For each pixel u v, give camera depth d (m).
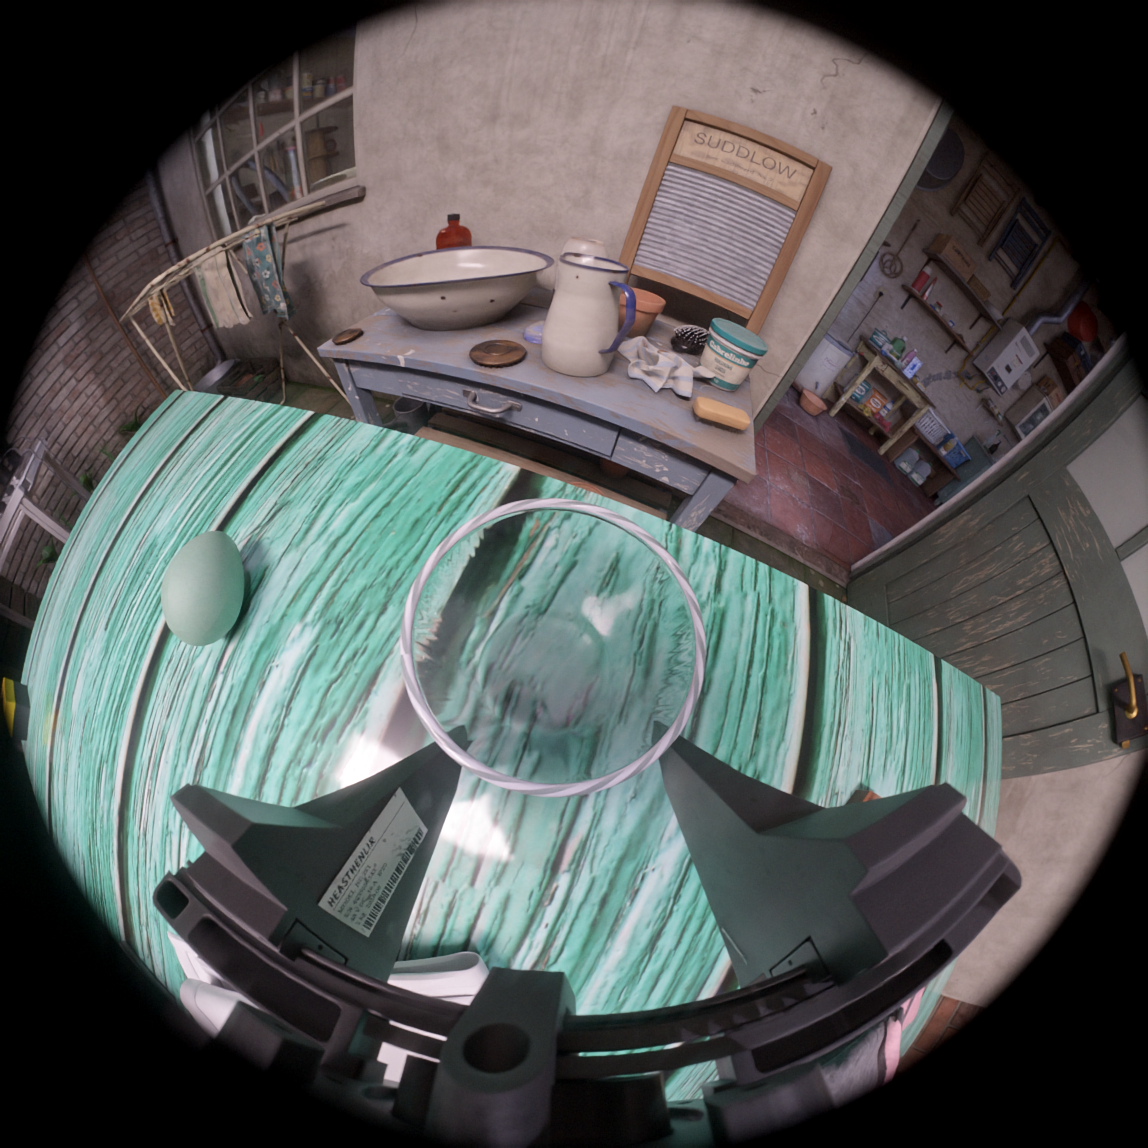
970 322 0.790
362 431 0.212
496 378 0.418
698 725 0.160
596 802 0.135
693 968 0.087
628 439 0.480
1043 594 0.245
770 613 0.200
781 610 0.203
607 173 0.344
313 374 1.147
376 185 0.354
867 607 0.994
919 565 0.773
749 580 0.209
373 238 0.525
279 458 0.188
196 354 0.849
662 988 0.078
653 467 0.512
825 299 0.426
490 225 0.504
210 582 0.099
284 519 0.167
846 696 0.181
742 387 0.539
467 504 0.197
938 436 1.573
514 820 0.125
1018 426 0.911
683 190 0.317
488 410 0.465
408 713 0.138
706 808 0.057
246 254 0.307
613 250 0.523
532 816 0.127
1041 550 0.264
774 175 0.226
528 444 0.934
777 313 0.516
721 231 0.364
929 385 1.493
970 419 1.392
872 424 2.174
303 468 0.188
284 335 0.911
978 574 0.497
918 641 0.685
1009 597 0.363
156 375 0.600
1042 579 0.253
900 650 0.211
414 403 1.046
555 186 0.392
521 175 0.369
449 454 0.213
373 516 0.182
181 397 0.205
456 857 0.110
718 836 0.050
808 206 0.247
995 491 0.446
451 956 0.073
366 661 0.144
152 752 0.065
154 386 0.623
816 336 0.514
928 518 0.809
